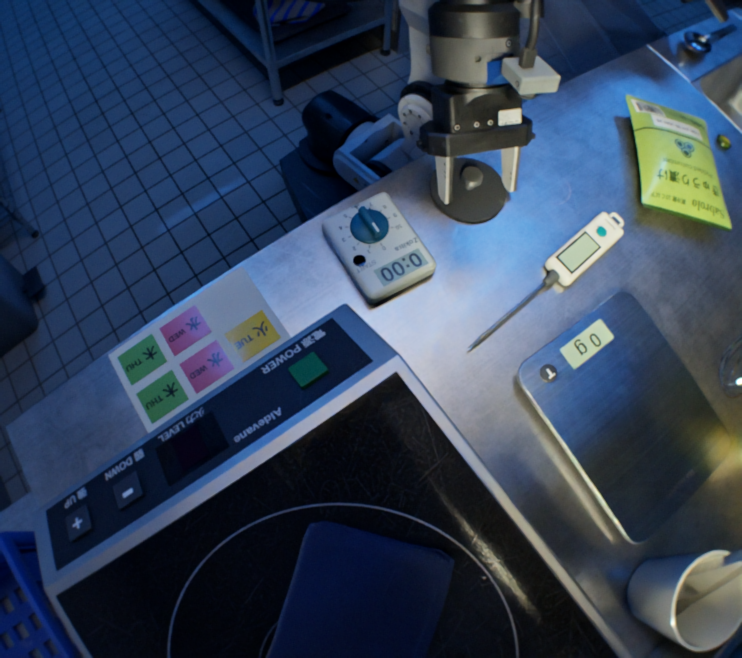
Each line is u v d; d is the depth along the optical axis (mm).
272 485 351
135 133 1645
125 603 314
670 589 325
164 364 474
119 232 1498
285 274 513
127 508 355
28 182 1578
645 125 562
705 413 448
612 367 465
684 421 445
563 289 513
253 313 494
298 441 363
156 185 1560
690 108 625
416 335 493
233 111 1673
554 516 432
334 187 1355
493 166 566
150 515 346
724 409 467
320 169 1352
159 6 1937
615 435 441
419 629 307
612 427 444
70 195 1552
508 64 360
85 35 1884
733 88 862
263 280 511
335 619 309
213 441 379
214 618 315
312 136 1284
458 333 494
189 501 349
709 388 475
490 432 460
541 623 316
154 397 462
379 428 367
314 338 428
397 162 1116
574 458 434
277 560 332
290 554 334
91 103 1711
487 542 338
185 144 1621
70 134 1655
